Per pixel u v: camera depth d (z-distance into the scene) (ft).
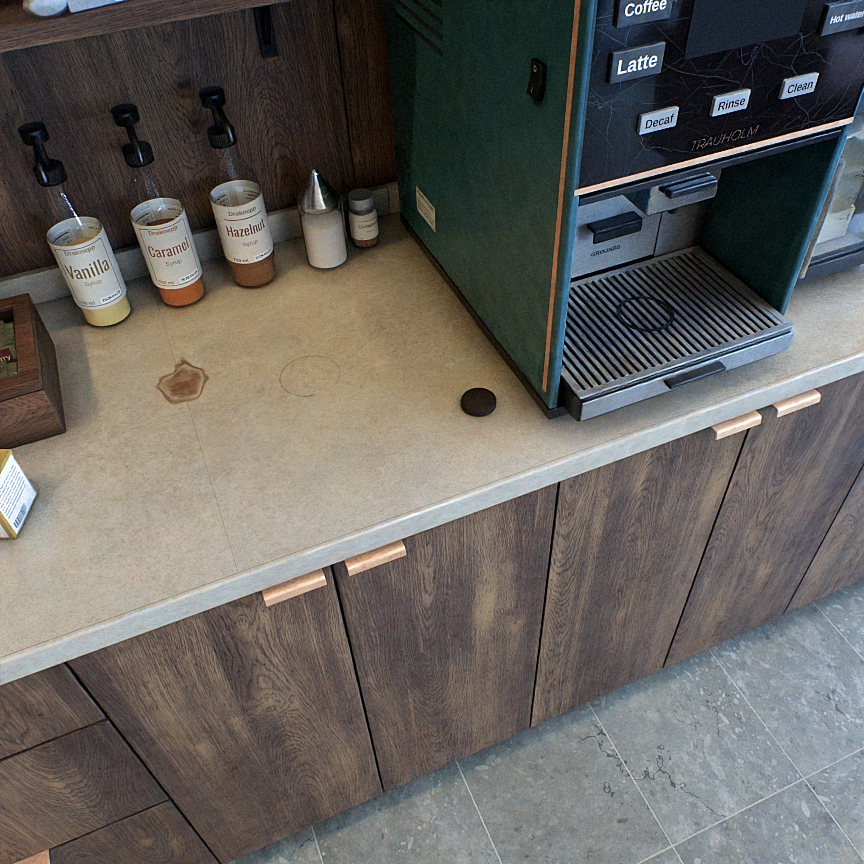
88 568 2.816
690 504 3.867
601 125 2.332
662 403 3.284
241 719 3.531
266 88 3.713
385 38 3.777
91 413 3.363
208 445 3.210
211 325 3.749
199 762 3.638
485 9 2.601
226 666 3.206
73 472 3.135
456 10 2.805
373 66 3.844
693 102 2.410
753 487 4.016
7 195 3.574
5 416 3.121
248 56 3.588
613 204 3.295
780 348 3.271
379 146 4.135
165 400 3.403
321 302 3.842
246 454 3.169
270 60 3.637
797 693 5.461
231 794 3.981
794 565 4.962
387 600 3.356
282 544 2.858
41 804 3.343
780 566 4.879
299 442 3.204
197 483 3.072
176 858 4.224
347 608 3.275
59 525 2.954
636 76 2.252
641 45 2.205
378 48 3.796
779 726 5.308
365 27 3.707
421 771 4.778
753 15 2.285
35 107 3.385
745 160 2.666
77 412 3.371
